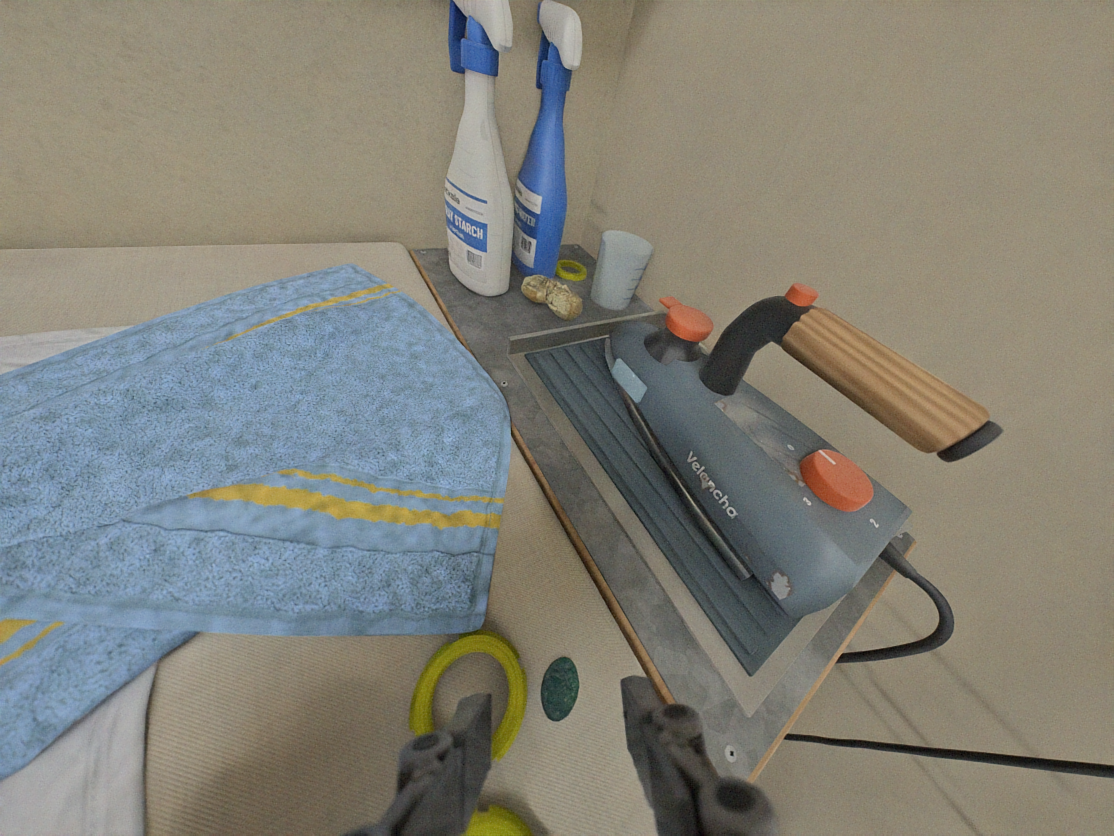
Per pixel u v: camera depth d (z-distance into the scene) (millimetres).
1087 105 200
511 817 137
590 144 515
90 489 183
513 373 346
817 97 300
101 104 282
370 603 177
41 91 265
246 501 179
